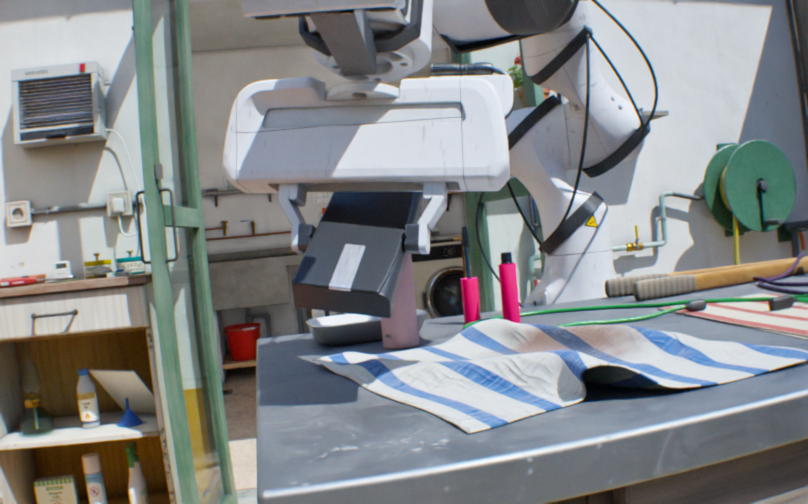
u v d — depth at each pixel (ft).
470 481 1.043
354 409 1.445
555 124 3.569
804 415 1.180
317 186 1.654
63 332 6.364
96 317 6.431
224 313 17.756
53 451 7.472
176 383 6.192
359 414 1.399
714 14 9.256
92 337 7.570
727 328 1.920
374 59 1.526
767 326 1.826
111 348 7.617
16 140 7.049
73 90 7.471
